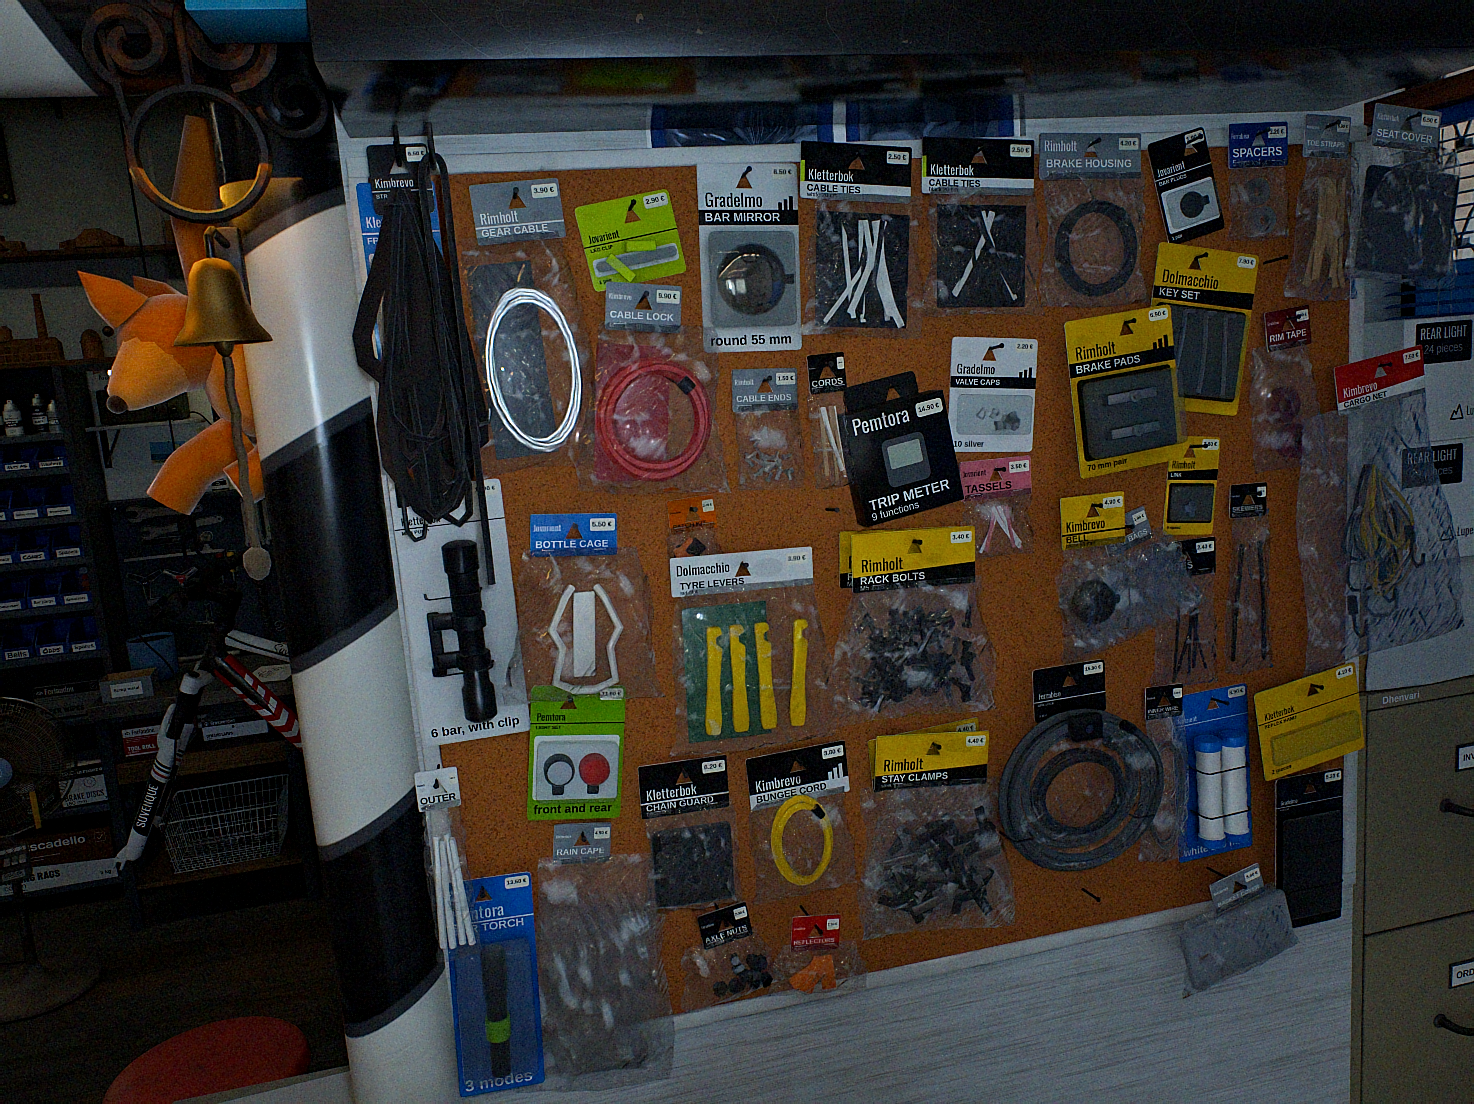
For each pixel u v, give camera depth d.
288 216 1.013
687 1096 1.278
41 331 4.015
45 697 4.077
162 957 3.742
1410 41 1.016
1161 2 0.952
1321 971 1.478
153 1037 3.269
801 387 1.178
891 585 1.176
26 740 3.471
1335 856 1.378
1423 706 1.482
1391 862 1.506
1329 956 1.478
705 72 0.913
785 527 1.196
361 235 1.049
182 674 4.141
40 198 4.064
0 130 3.984
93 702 3.838
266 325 1.027
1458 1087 1.595
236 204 0.941
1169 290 1.244
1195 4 0.960
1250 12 0.974
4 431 3.976
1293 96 1.198
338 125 1.047
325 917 3.938
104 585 4.101
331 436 1.051
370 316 0.959
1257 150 1.248
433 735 1.121
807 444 1.189
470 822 1.158
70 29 0.953
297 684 1.100
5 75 0.967
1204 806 1.349
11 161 4.026
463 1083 1.160
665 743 1.198
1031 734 1.239
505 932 1.147
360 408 1.071
